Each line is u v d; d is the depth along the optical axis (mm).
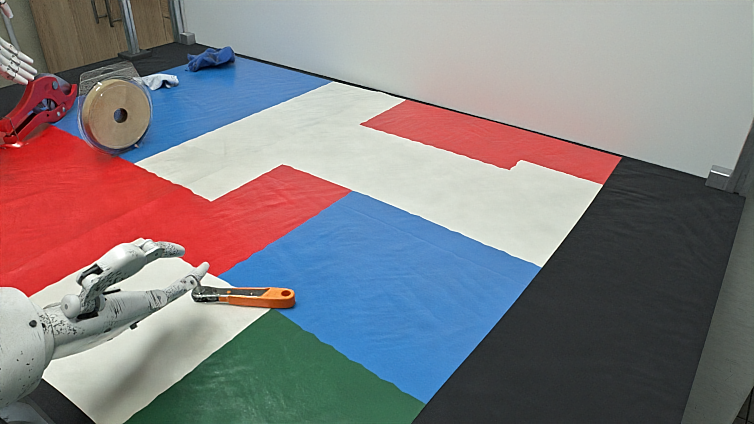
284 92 1173
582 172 885
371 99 1139
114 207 773
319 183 840
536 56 959
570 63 929
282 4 1253
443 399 504
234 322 583
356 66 1204
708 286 646
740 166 813
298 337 566
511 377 527
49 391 502
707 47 799
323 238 717
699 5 783
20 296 385
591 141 965
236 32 1383
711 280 656
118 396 498
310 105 1111
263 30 1324
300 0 1217
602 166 904
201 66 1286
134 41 1360
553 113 985
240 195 807
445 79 1087
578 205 798
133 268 428
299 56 1291
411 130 1014
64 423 473
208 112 1074
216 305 605
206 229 730
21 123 956
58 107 1025
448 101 1104
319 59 1259
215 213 764
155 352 545
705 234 740
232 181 842
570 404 500
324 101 1131
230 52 1288
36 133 982
